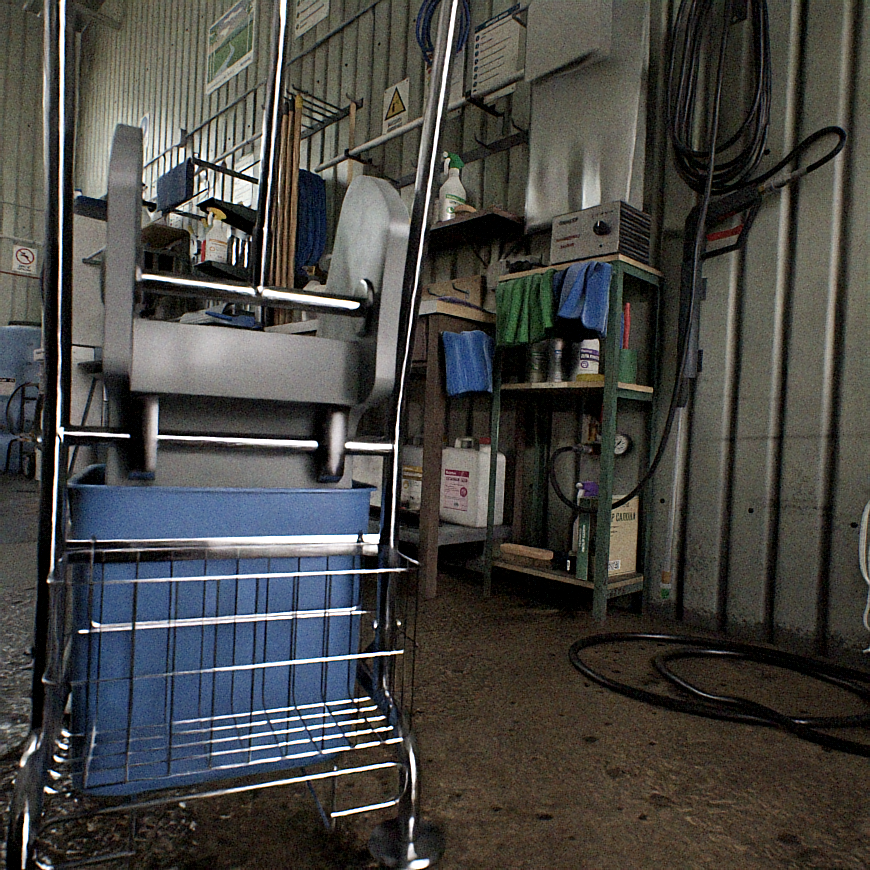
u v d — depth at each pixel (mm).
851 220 1489
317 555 670
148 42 4757
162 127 4516
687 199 1771
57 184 523
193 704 635
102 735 606
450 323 1892
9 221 5689
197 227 4075
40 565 566
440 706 1136
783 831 817
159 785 628
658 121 1843
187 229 4162
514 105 2222
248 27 3630
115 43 5300
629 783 908
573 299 1608
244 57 3654
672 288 1795
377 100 2774
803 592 1539
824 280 1525
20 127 5727
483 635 1551
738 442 1656
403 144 2645
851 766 990
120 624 589
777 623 1578
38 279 5858
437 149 629
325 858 719
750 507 1631
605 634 1546
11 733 969
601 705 1172
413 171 2593
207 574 633
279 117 533
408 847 607
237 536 642
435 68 612
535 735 1042
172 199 3227
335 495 679
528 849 751
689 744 1039
